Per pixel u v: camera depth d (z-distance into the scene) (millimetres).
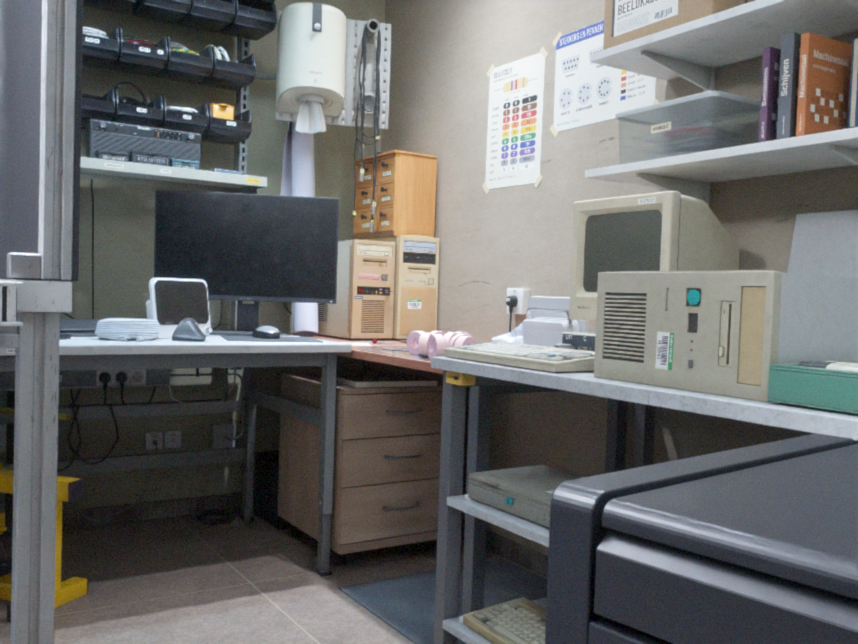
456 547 1877
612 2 2042
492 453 2883
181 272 2785
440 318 3170
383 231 3128
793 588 385
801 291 1244
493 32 2901
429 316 3145
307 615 2247
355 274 2994
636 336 1430
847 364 1159
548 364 1578
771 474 550
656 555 436
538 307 2319
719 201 2090
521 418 2750
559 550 479
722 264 1911
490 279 2902
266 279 2818
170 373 3143
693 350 1327
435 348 2223
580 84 2523
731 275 1267
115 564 2605
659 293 1388
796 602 379
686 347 1338
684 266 1789
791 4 1645
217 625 2161
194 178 2743
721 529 414
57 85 868
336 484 2579
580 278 1998
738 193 2043
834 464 593
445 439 1869
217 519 3084
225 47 3196
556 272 2609
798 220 1885
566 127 2574
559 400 2592
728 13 1735
